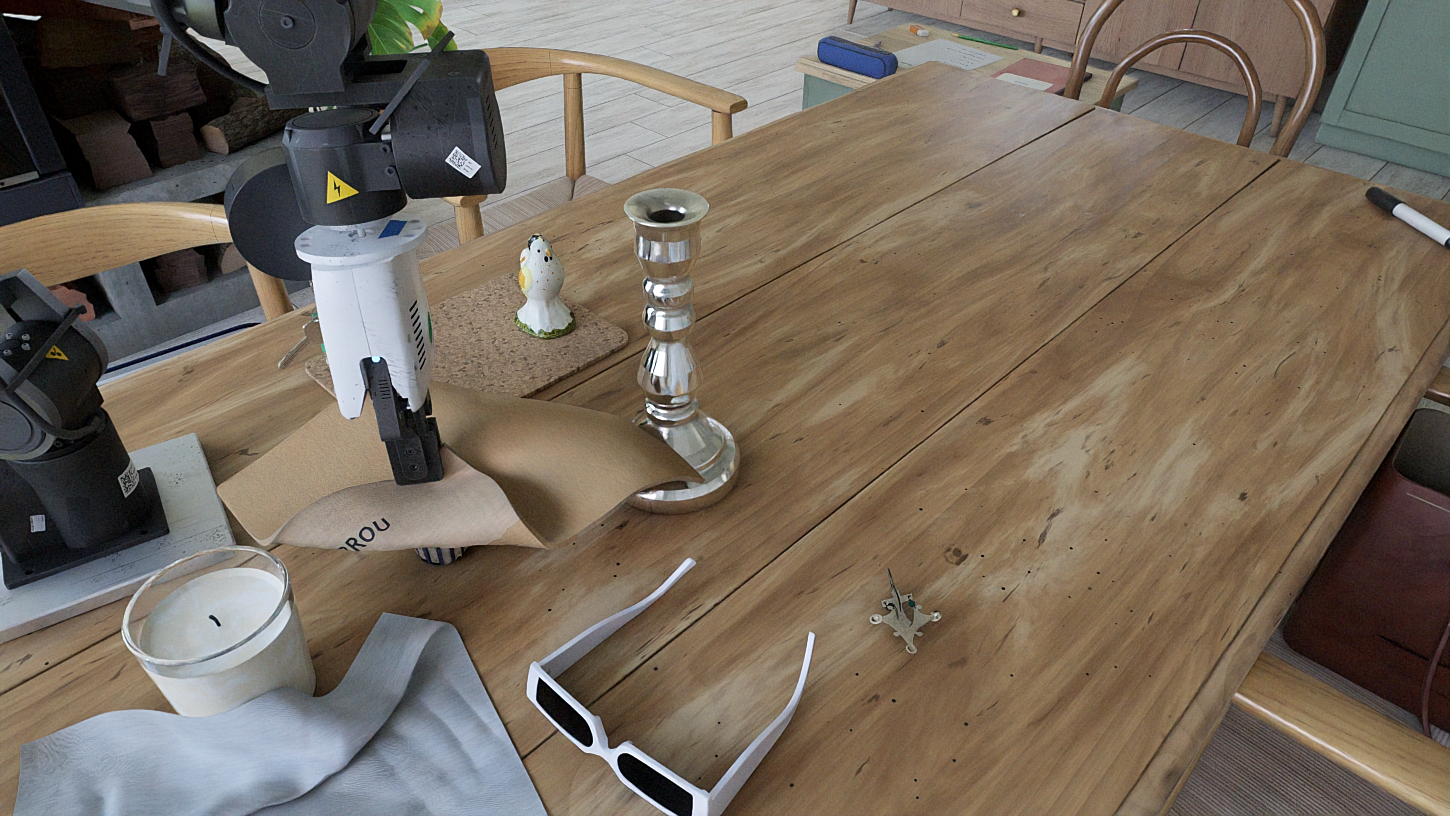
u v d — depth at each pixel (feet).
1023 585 2.181
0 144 6.040
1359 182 3.980
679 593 2.150
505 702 1.917
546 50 5.818
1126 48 11.496
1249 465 2.525
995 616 2.107
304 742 1.753
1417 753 2.076
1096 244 3.506
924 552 2.259
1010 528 2.326
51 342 1.950
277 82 1.557
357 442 2.194
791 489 2.430
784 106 11.585
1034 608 2.127
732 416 2.666
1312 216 3.714
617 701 1.921
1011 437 2.605
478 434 2.198
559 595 2.141
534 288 2.853
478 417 2.224
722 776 1.793
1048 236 3.551
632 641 2.042
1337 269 3.376
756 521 2.336
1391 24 9.772
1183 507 2.393
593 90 11.943
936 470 2.493
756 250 3.433
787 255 3.407
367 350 1.784
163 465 2.406
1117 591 2.170
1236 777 2.954
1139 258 3.425
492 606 2.113
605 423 2.238
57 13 6.572
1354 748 2.091
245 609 1.772
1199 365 2.891
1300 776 2.985
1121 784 1.790
